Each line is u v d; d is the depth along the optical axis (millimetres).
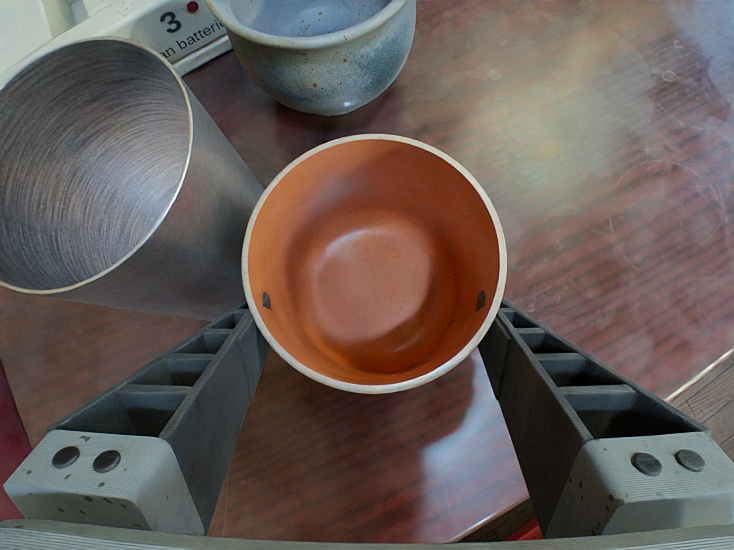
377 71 161
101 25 172
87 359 194
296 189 133
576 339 182
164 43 194
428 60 214
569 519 65
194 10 185
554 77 208
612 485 54
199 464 76
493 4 218
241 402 102
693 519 53
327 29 203
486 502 172
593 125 201
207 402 81
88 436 64
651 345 179
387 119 208
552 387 76
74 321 198
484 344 119
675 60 206
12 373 195
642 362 178
